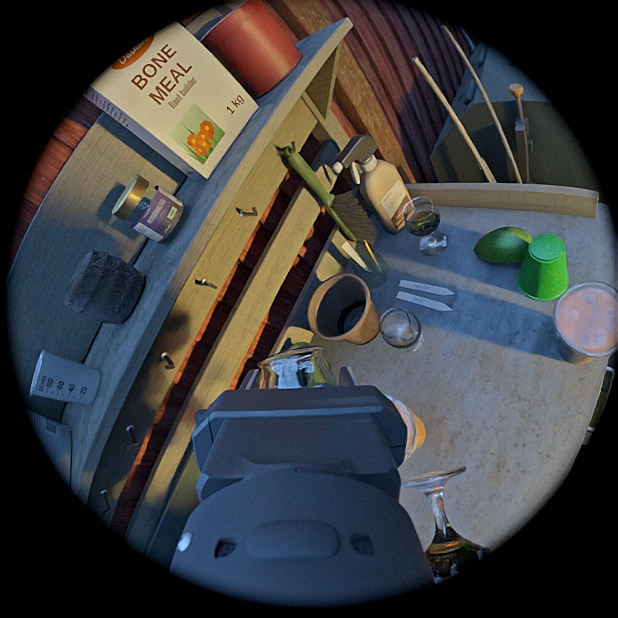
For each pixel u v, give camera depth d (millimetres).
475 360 446
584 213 406
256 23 292
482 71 630
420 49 863
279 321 705
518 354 409
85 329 360
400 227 642
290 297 727
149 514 468
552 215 454
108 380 276
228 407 140
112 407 259
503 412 390
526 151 584
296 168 497
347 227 629
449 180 878
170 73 269
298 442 118
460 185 533
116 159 338
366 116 720
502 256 441
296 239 575
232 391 156
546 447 335
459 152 753
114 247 365
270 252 537
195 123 308
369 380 545
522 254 423
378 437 120
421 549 71
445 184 556
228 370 532
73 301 264
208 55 287
